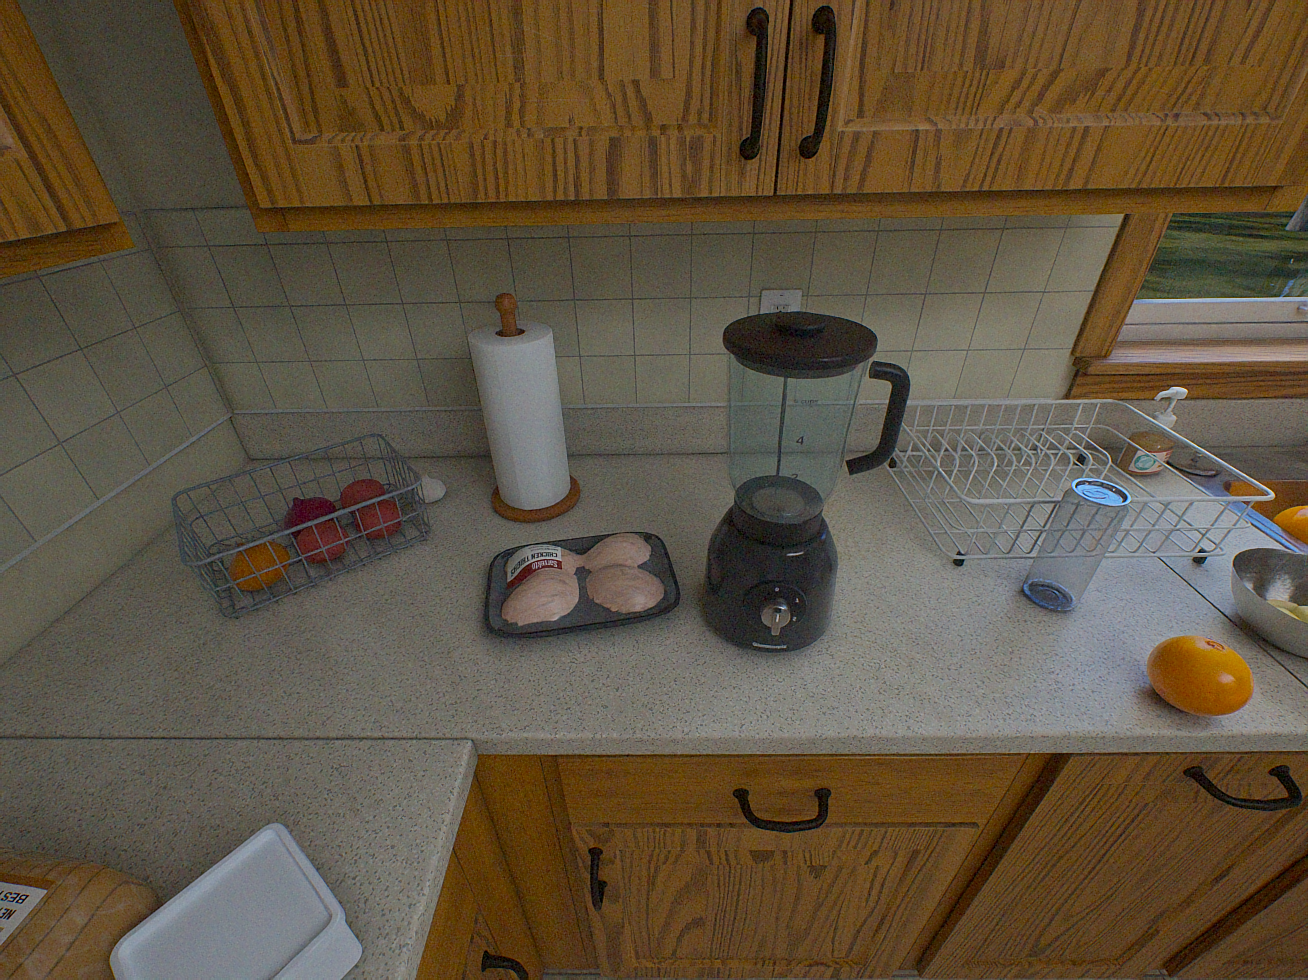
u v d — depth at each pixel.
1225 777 0.659
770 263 0.927
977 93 0.544
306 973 0.395
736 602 0.659
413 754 0.588
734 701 0.634
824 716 0.616
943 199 0.609
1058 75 0.534
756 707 0.627
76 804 0.550
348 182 0.589
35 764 0.586
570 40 0.523
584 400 1.066
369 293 0.961
